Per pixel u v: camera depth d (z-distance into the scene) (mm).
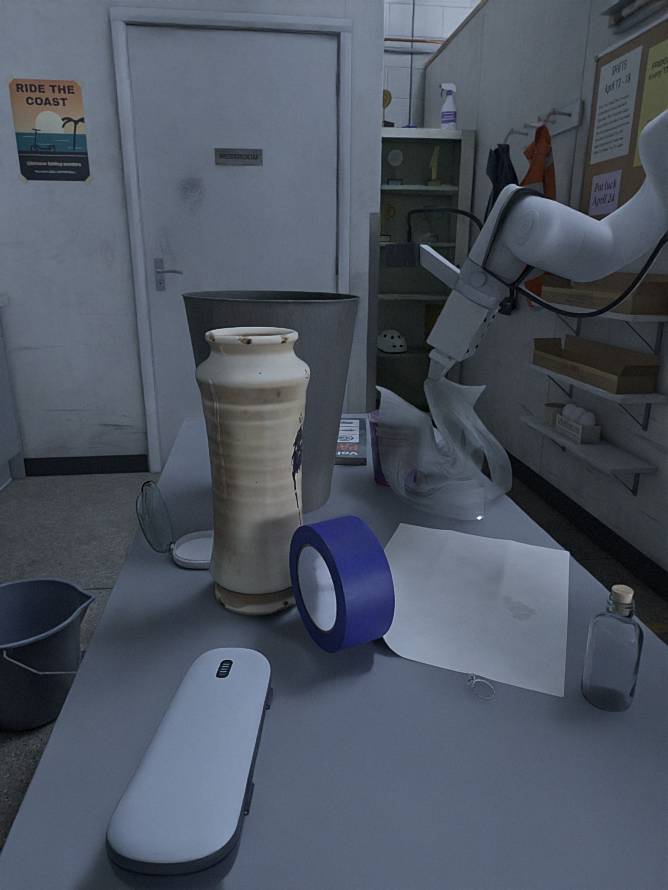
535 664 542
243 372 537
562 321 2644
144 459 3191
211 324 777
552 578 689
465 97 3730
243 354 543
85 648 1765
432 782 421
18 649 1345
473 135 3527
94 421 3105
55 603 1604
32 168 2740
